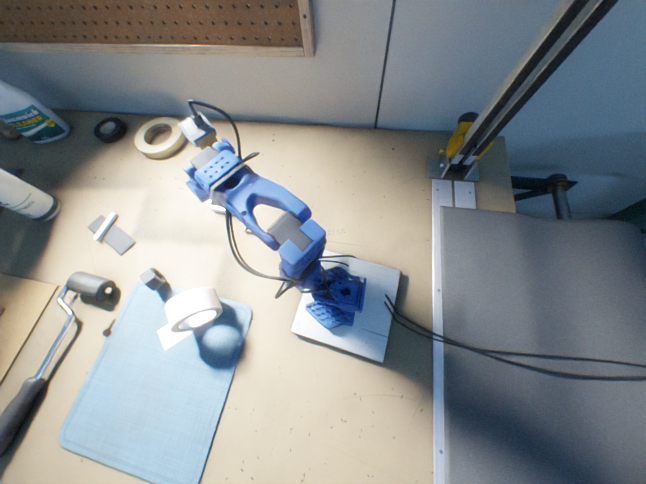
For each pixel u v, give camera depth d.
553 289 0.471
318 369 0.447
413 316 0.468
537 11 0.410
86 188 0.658
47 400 0.463
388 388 0.427
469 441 0.386
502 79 0.511
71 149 0.721
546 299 0.463
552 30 0.274
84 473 0.415
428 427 0.401
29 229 0.621
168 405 0.441
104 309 0.524
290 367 0.452
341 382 0.436
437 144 0.620
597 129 0.572
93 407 0.450
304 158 0.638
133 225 0.600
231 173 0.292
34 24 0.545
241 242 0.559
